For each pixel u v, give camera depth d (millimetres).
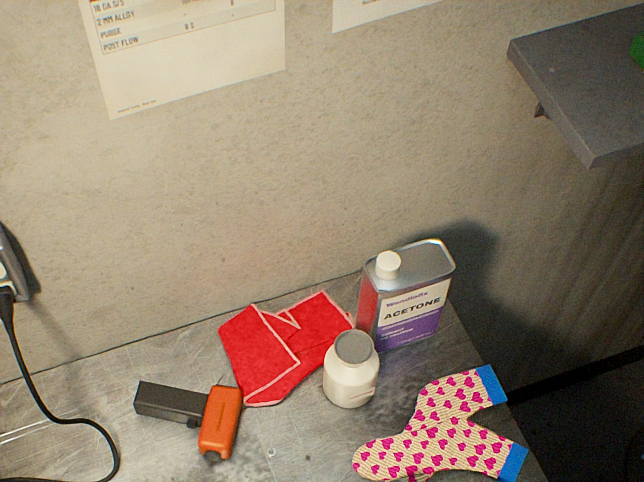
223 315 1208
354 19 853
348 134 1008
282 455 1106
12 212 917
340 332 1181
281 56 865
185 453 1108
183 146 926
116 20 760
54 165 882
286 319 1192
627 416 2077
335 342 1061
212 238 1084
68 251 1004
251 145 963
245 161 982
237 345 1164
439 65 963
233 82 871
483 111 1063
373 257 1058
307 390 1151
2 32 731
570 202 1338
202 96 874
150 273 1099
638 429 2061
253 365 1151
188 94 862
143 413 1123
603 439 2048
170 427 1125
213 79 858
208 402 1100
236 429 1111
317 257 1210
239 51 840
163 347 1183
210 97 880
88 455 1107
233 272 1166
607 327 1869
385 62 928
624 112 914
